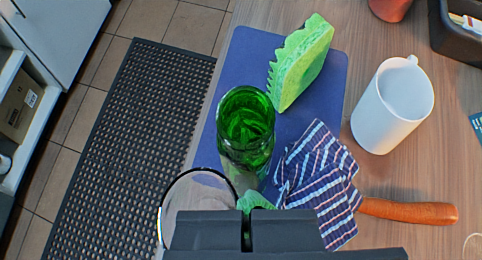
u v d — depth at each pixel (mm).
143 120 1454
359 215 374
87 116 1482
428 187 384
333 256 81
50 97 1394
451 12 468
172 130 1430
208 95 445
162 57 1595
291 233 95
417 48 472
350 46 474
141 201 1303
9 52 1158
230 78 451
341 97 435
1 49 1168
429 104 330
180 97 1498
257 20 498
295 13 502
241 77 452
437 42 449
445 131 414
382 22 493
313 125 394
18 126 1261
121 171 1357
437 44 451
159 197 1318
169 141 1409
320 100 433
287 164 371
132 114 1469
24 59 1232
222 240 93
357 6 507
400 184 387
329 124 419
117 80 1548
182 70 1572
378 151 394
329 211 344
